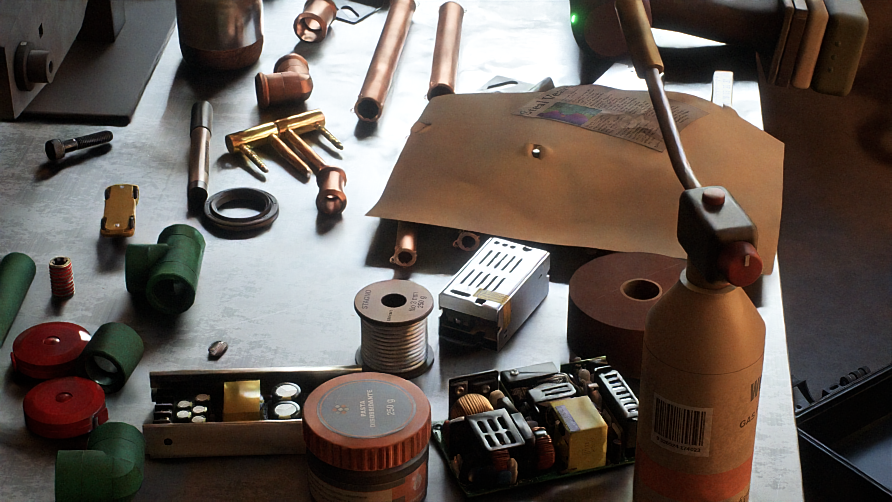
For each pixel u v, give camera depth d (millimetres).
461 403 1175
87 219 1416
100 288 1336
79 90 1580
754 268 983
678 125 1441
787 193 3163
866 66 3563
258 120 1548
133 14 1705
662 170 1406
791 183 3191
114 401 1224
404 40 1651
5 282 1298
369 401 1118
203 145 1481
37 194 1447
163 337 1285
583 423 1149
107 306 1317
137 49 1645
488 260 1302
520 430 1145
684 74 1620
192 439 1167
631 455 1171
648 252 1347
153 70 1619
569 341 1276
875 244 3027
